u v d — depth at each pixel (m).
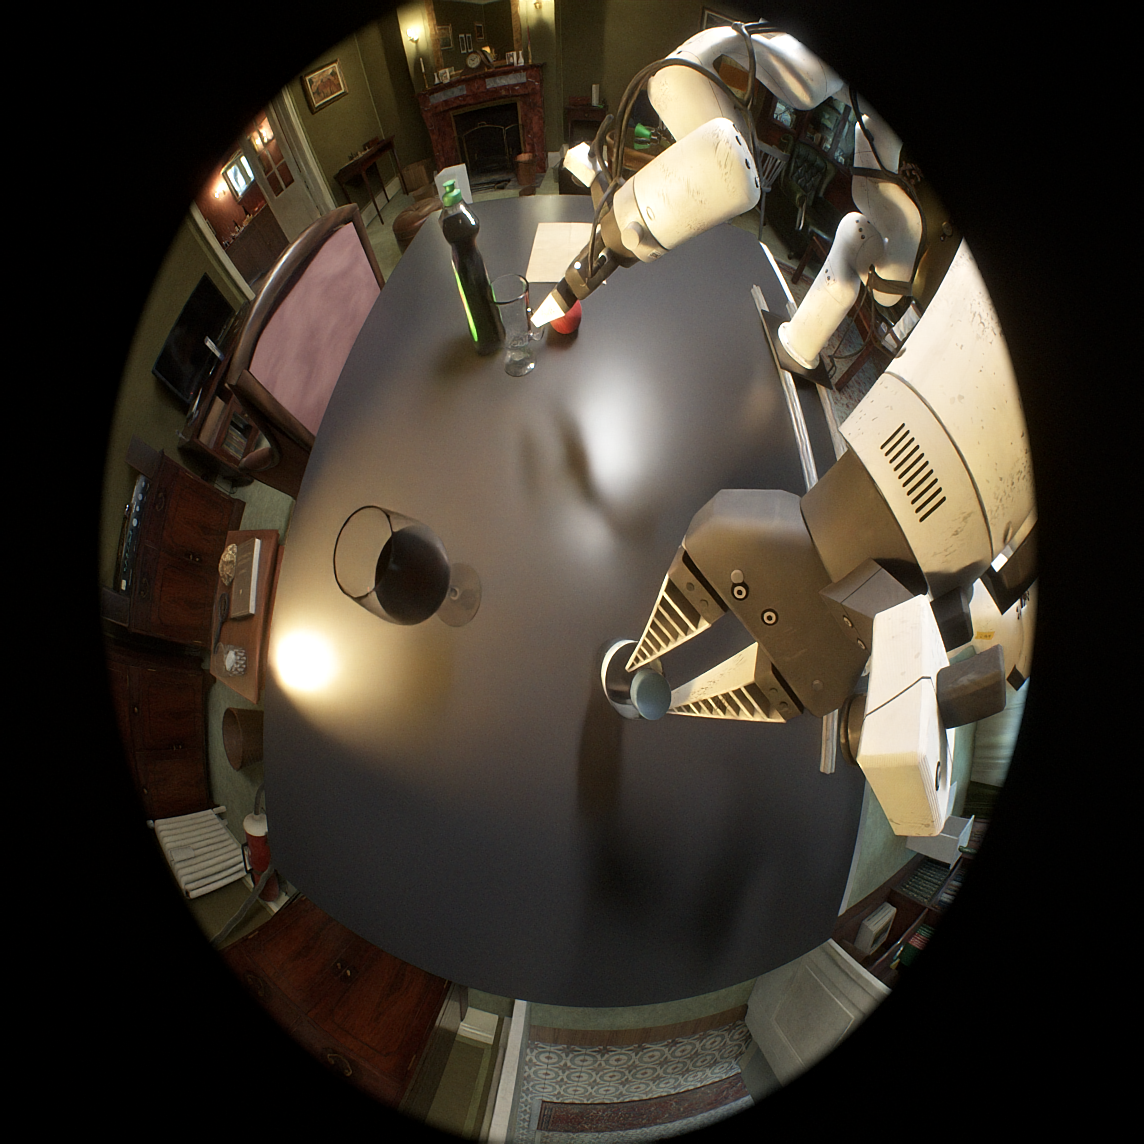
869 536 0.064
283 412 0.477
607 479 0.446
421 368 0.515
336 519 0.444
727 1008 0.637
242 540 0.590
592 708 0.371
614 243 0.226
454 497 0.445
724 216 0.157
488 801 0.344
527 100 1.510
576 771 0.352
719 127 0.102
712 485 0.441
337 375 0.625
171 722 0.578
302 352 0.485
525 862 0.323
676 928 0.288
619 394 0.484
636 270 0.576
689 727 0.361
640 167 1.050
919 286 1.214
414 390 0.502
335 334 0.572
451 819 0.337
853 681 0.088
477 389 0.495
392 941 0.276
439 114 1.505
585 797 0.344
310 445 0.593
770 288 0.583
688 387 0.488
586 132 2.008
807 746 0.341
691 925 0.288
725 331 0.528
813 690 0.103
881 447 0.055
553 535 0.427
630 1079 0.515
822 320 0.384
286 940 0.384
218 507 1.084
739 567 0.108
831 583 0.078
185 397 0.716
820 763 0.331
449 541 0.429
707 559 0.117
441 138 1.735
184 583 0.817
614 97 1.594
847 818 0.300
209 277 0.584
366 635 0.397
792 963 0.541
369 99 1.140
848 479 0.072
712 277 0.579
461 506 0.441
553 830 0.334
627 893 0.308
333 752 0.353
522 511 0.437
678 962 0.270
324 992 0.305
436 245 0.643
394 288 0.600
